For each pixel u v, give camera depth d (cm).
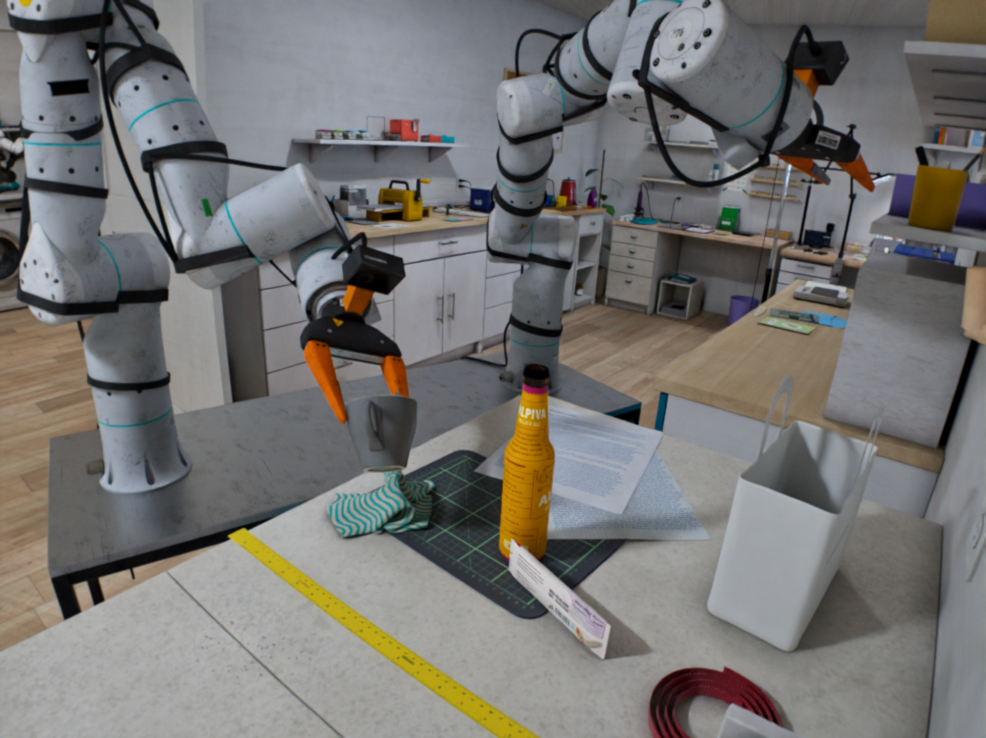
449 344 370.9
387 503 70.6
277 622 56.4
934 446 99.1
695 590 64.1
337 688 49.8
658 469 88.8
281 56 293.7
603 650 54.3
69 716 43.8
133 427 94.7
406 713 48.0
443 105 395.2
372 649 54.2
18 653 48.8
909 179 111.3
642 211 532.9
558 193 536.5
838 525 53.1
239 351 279.9
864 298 100.8
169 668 49.8
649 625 59.0
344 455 114.0
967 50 80.6
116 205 231.5
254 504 96.9
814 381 127.8
